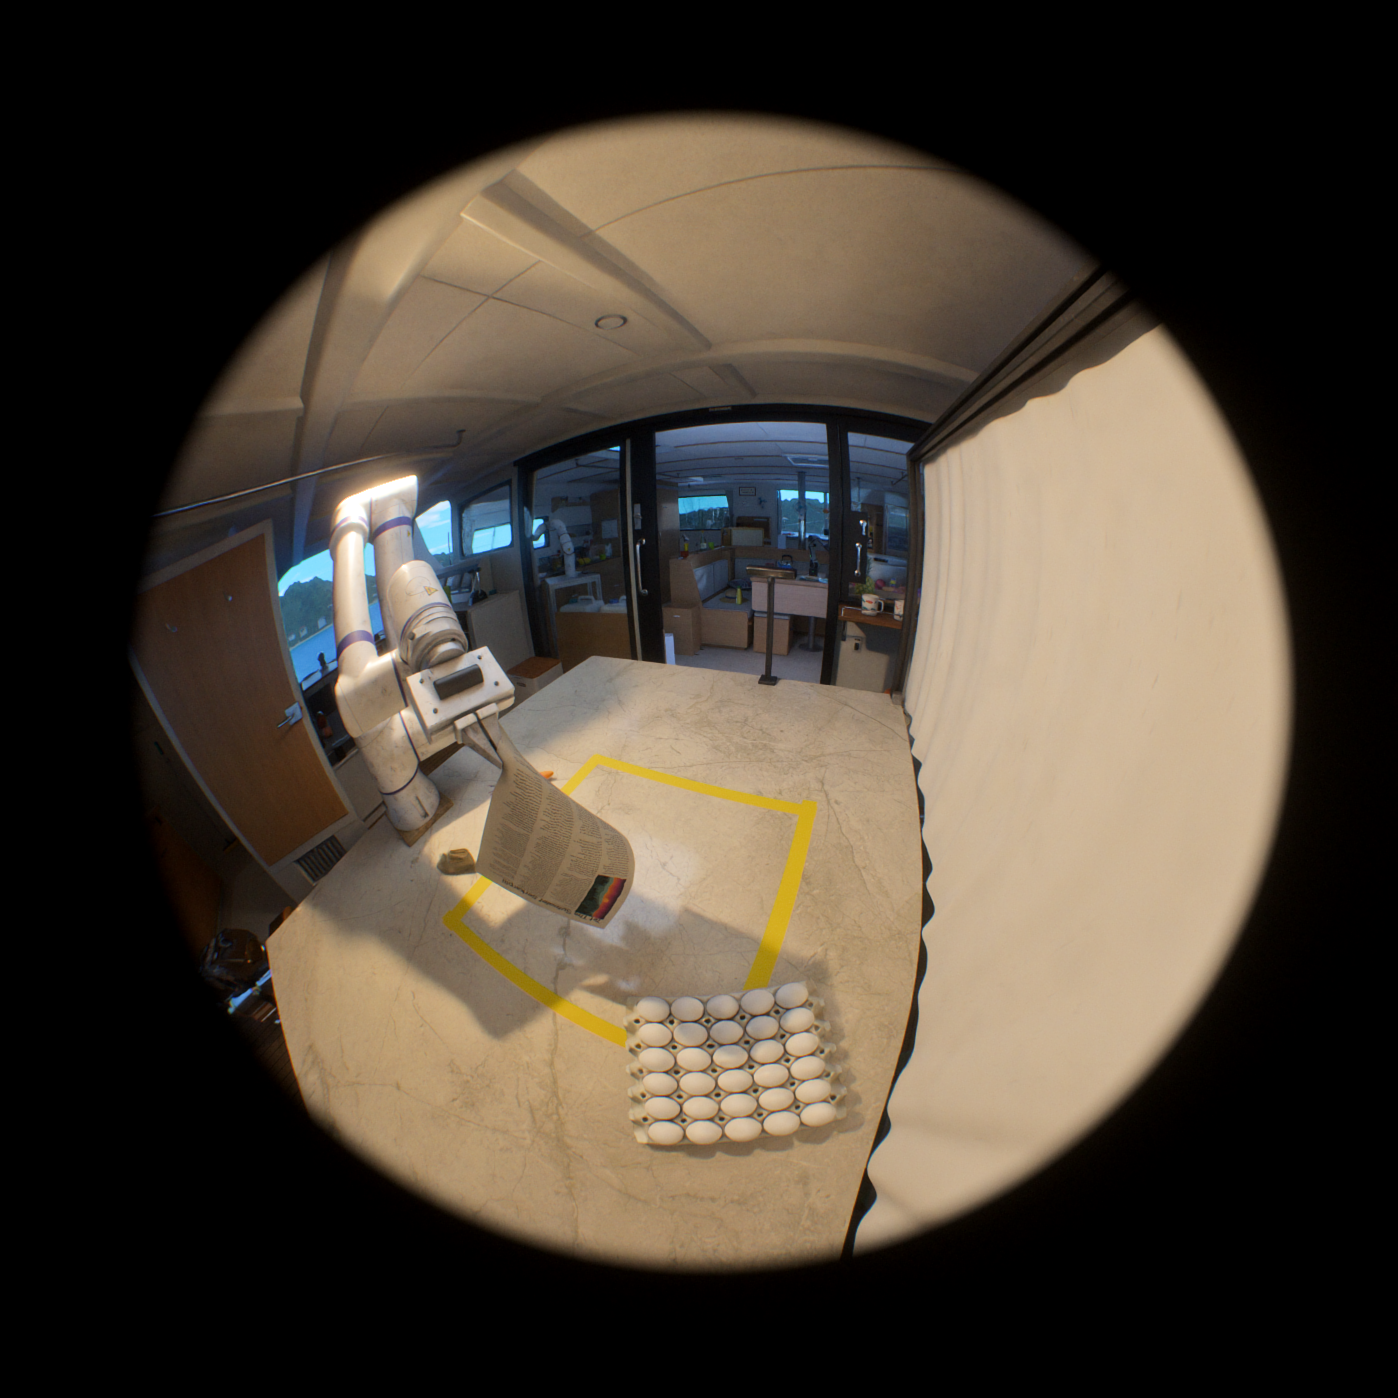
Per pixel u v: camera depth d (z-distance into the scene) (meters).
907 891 0.521
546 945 0.444
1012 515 0.315
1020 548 0.318
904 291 0.212
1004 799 0.350
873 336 0.488
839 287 0.281
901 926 0.454
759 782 0.851
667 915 0.533
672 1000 0.358
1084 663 0.181
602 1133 0.110
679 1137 0.110
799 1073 0.204
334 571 0.333
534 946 0.436
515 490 2.039
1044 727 0.276
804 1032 0.278
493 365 0.530
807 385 1.061
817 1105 0.145
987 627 0.468
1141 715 0.087
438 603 0.356
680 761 0.932
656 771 0.896
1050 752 0.237
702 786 0.845
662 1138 0.105
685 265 0.253
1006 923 0.208
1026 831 0.254
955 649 0.654
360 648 0.344
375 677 0.350
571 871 0.380
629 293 0.340
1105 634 0.143
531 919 0.488
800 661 3.441
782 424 1.730
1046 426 0.139
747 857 0.652
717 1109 0.161
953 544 0.630
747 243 0.170
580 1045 0.269
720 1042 0.276
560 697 1.260
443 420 0.768
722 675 1.390
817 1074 0.197
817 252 0.167
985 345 0.266
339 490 0.710
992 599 0.440
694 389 1.208
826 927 0.488
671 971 0.428
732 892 0.578
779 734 1.030
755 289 0.356
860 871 0.589
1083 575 0.173
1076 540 0.173
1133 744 0.094
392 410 0.436
